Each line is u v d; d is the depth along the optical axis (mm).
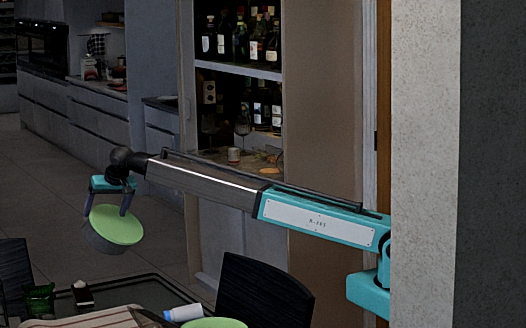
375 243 1890
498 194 1043
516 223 1073
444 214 1013
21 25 7964
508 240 1066
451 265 1006
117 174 2134
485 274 1042
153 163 2072
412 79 1049
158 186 5589
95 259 4308
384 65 3244
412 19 1042
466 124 992
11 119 8907
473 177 1009
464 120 989
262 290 2222
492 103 1020
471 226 1014
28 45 7780
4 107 9338
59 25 6871
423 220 1046
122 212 2268
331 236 1924
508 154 1049
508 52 1033
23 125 8313
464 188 1000
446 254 1013
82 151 6599
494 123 1026
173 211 5335
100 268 4165
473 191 1011
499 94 1028
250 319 2238
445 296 1018
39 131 7893
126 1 5579
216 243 3826
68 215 5161
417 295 1063
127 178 2211
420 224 1051
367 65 3310
